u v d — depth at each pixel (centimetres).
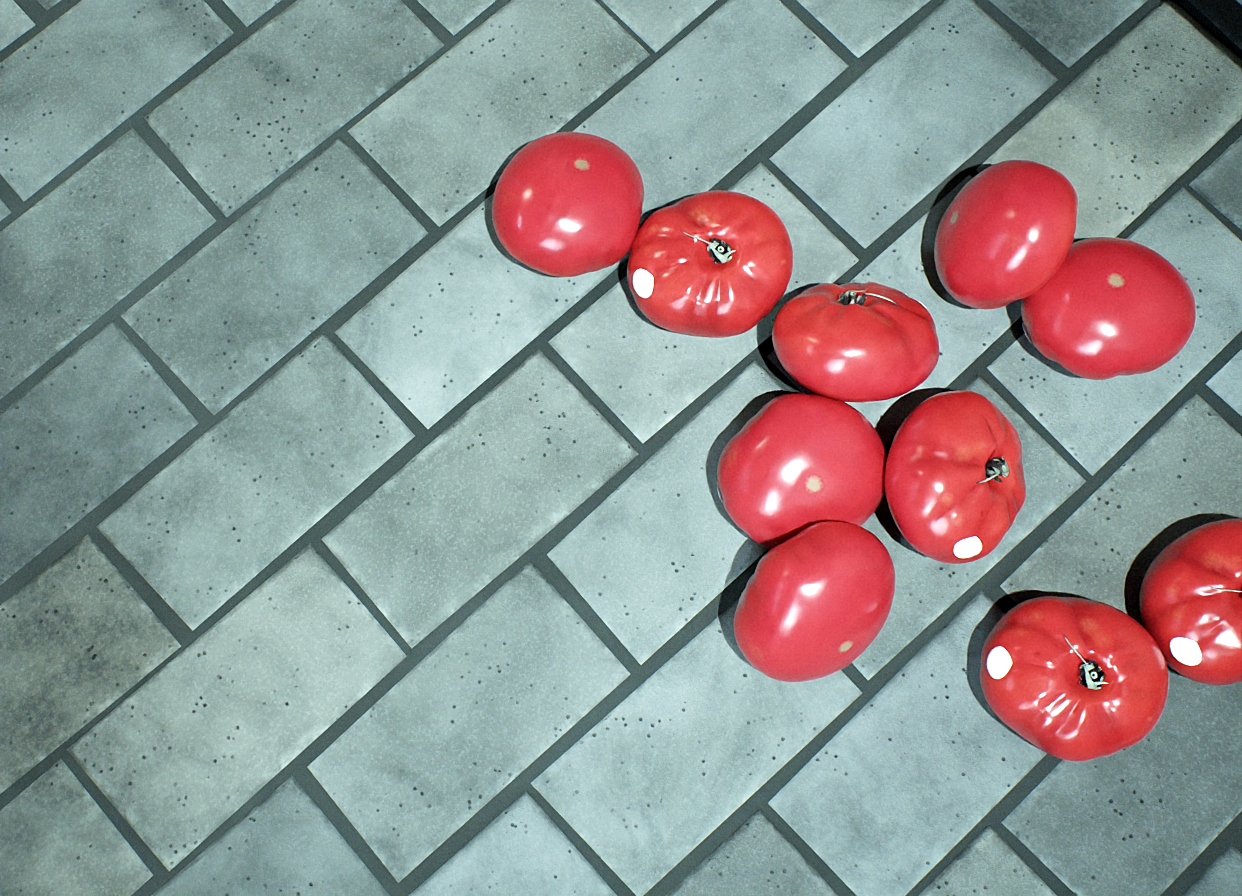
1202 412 116.0
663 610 113.0
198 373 118.4
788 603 103.7
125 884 108.7
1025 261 109.3
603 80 124.1
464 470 115.9
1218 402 116.4
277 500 115.6
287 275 120.3
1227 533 107.5
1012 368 117.3
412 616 113.1
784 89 123.7
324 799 110.1
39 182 122.8
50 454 116.9
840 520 108.9
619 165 115.6
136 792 110.2
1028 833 108.4
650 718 111.0
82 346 119.2
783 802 109.3
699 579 113.5
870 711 110.8
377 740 110.9
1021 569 113.3
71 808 110.1
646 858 108.5
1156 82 123.0
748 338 118.2
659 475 115.6
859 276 119.5
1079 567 113.2
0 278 120.7
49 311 120.0
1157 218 120.1
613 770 110.1
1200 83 122.9
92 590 114.0
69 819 109.9
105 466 116.6
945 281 114.6
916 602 112.7
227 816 109.9
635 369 117.8
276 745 110.9
